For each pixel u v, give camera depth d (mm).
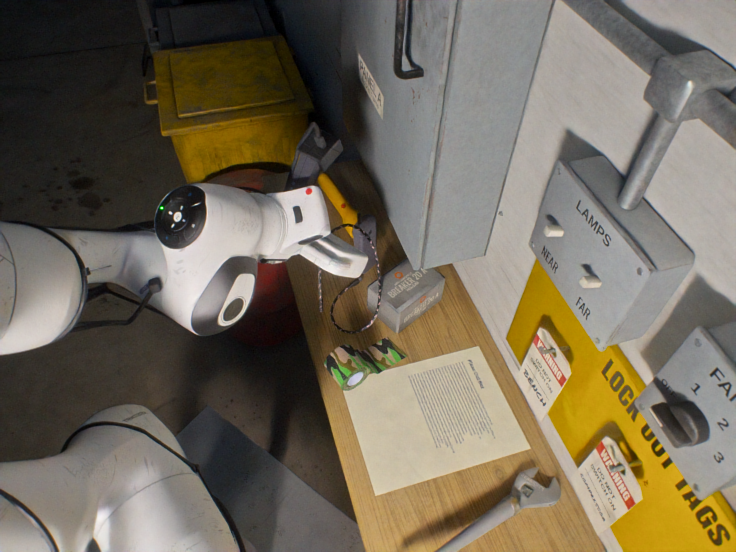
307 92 1789
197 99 1728
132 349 1954
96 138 2724
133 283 664
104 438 543
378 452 798
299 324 1984
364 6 808
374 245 983
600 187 522
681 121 411
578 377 673
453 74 608
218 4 2276
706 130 435
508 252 807
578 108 581
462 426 825
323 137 726
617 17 462
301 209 691
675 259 465
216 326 643
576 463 724
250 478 929
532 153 687
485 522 713
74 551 437
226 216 596
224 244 606
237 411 1809
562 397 722
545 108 639
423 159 708
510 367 888
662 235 483
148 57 2858
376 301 919
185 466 579
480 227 824
